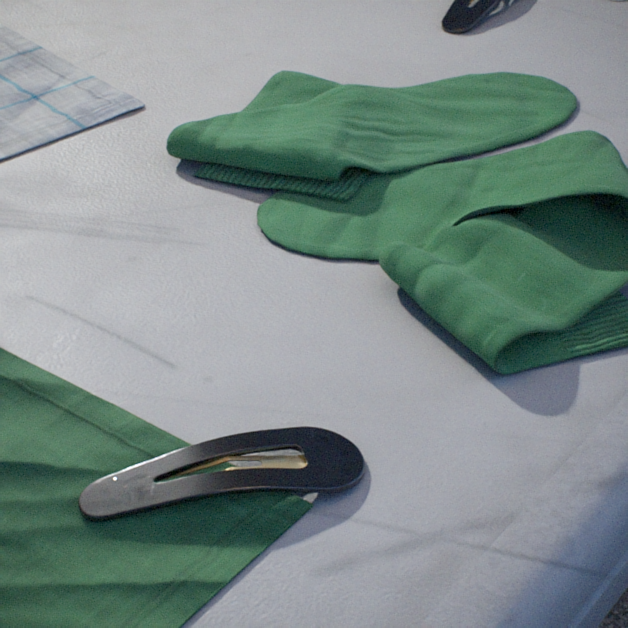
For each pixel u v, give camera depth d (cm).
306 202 48.3
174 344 41.7
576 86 56.3
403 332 42.0
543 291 42.4
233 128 51.6
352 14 63.3
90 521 35.1
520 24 61.9
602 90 56.0
